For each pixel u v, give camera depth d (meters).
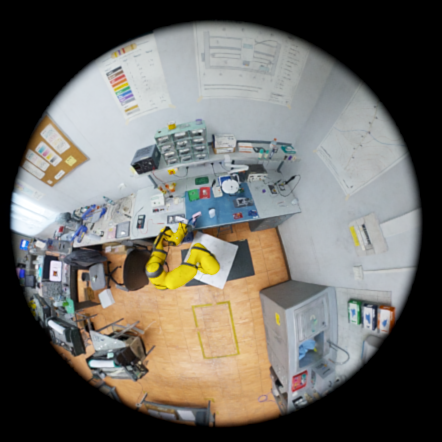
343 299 0.563
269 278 1.609
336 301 0.637
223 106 0.625
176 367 0.993
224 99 0.568
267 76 0.373
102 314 1.262
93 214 1.186
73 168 0.614
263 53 0.217
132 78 0.269
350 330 0.370
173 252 1.794
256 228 1.634
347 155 0.459
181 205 1.190
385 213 0.272
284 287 1.286
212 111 0.658
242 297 1.520
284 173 1.367
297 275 1.358
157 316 1.384
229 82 0.438
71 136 0.365
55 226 1.301
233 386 0.808
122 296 1.466
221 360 1.085
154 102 0.483
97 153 0.653
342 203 0.628
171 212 1.173
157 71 0.287
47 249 0.678
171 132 0.603
